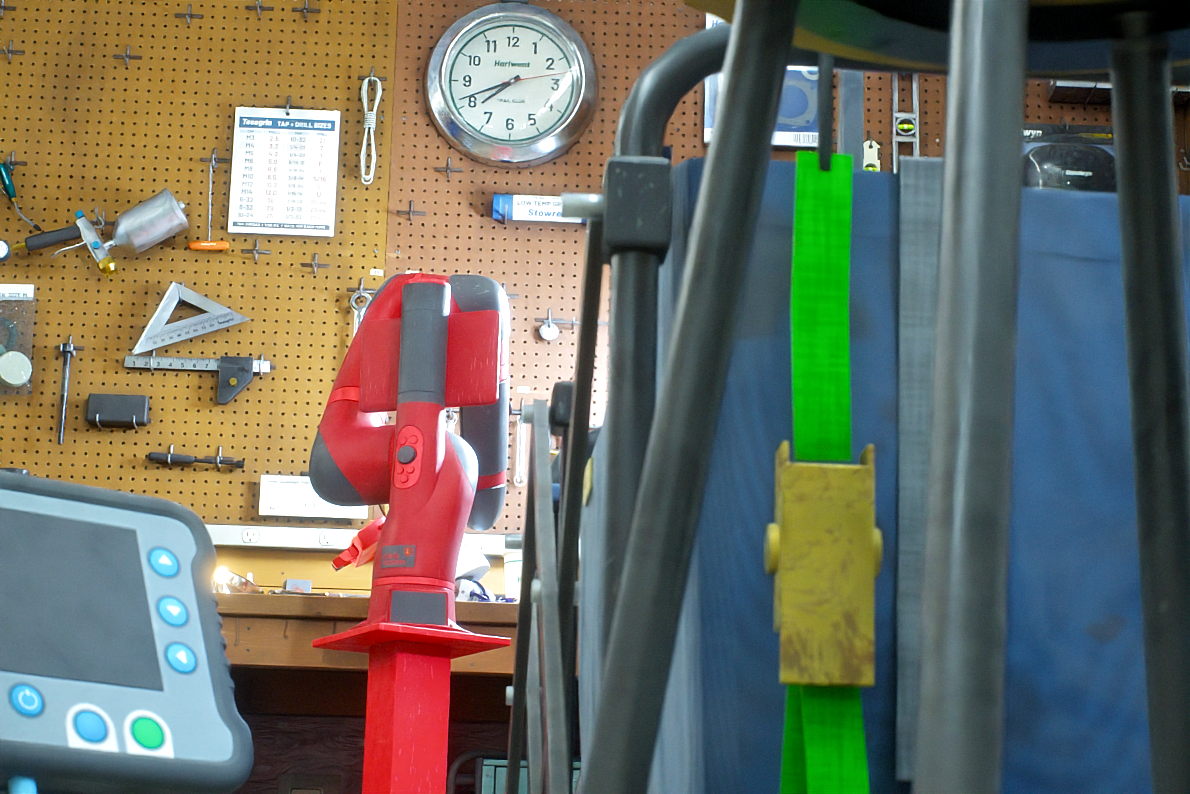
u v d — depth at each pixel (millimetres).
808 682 1118
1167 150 979
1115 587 1193
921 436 1197
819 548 1132
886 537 1188
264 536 5531
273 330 5668
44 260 5683
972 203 732
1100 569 1194
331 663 4806
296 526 5567
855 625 1125
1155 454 969
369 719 4333
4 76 5779
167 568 1571
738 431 1196
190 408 5619
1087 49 986
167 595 1560
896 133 5842
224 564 5542
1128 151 980
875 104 5856
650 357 1175
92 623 1513
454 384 4461
